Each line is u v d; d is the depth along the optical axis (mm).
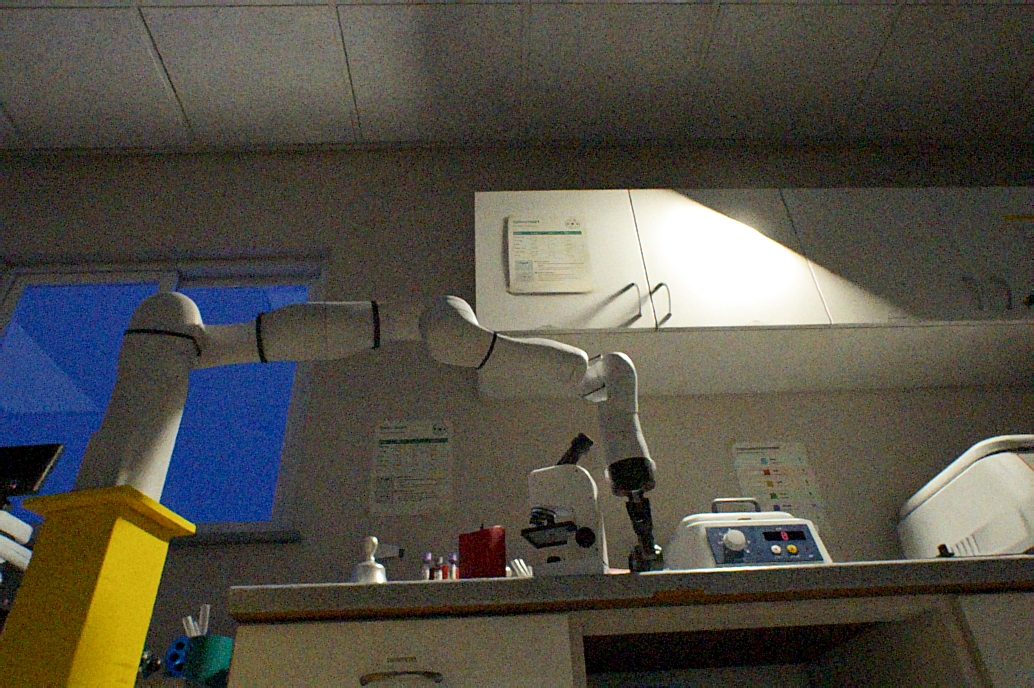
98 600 728
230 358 1028
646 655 1353
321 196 2405
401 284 2177
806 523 1269
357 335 1052
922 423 1919
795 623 1103
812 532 1259
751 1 2149
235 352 1027
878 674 1219
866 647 1257
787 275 1795
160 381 907
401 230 2315
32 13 2073
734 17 2186
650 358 1797
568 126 2511
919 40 2276
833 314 1722
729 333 1719
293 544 1686
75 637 698
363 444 1848
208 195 2400
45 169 2466
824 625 1207
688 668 1498
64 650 693
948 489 1384
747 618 1057
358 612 993
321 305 1041
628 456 1130
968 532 1323
